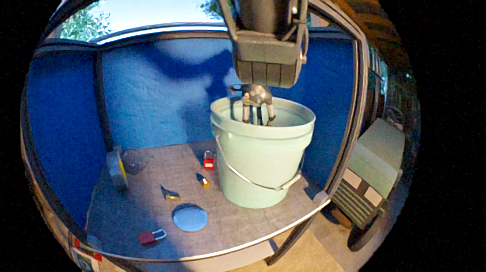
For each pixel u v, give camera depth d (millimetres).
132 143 752
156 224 372
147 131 756
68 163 298
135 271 331
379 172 473
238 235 355
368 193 514
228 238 346
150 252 273
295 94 606
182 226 370
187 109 787
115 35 441
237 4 110
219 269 601
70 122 346
